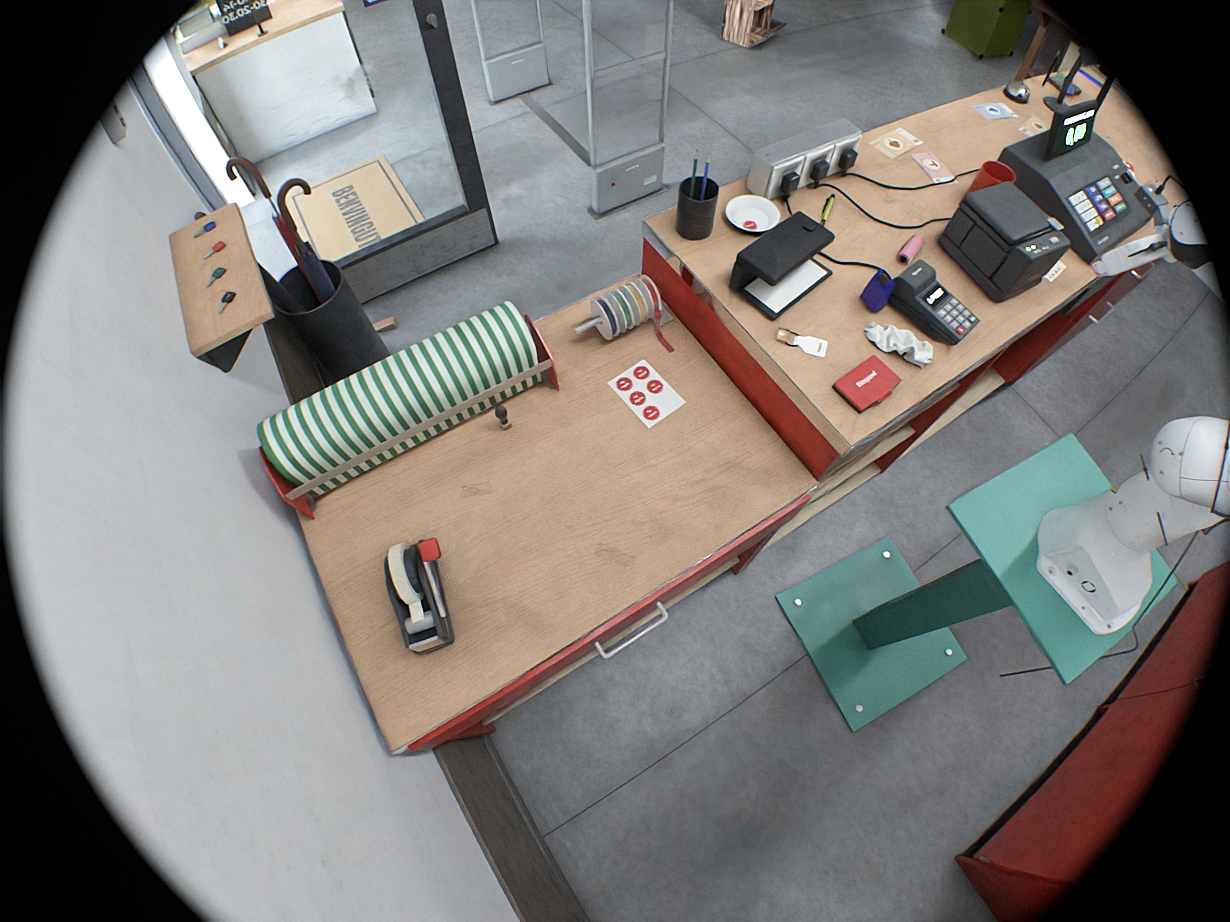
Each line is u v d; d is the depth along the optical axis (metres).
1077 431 1.944
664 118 2.185
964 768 1.451
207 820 0.411
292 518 1.034
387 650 0.901
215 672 0.552
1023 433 1.939
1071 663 0.766
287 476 0.903
